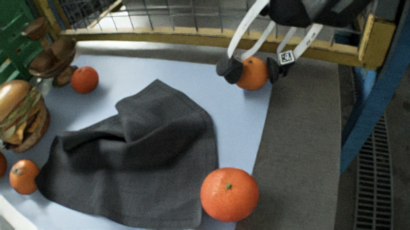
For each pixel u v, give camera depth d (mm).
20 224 258
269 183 258
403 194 784
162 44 473
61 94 427
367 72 416
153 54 455
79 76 379
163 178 280
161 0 631
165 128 292
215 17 513
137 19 575
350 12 150
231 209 205
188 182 272
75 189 285
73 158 290
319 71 357
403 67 295
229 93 354
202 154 294
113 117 359
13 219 263
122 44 504
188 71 401
